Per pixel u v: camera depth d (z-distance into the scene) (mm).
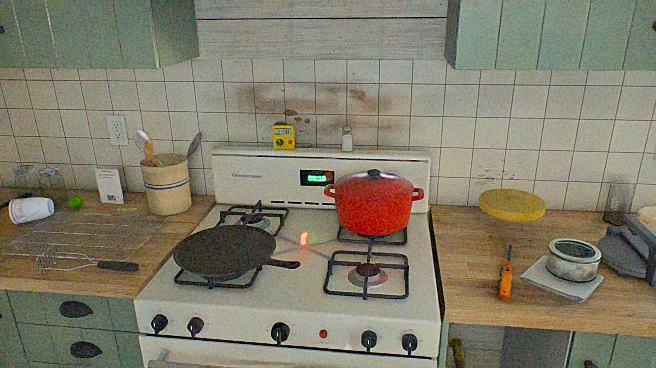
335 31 1556
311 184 1652
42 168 1886
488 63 1241
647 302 1164
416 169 1583
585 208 1649
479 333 1900
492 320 1148
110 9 1302
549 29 1192
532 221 1586
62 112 1785
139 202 1776
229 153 1654
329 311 1143
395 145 1659
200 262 1269
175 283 1263
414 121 1619
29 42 1368
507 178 1648
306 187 1661
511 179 1647
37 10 1331
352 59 1579
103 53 1350
